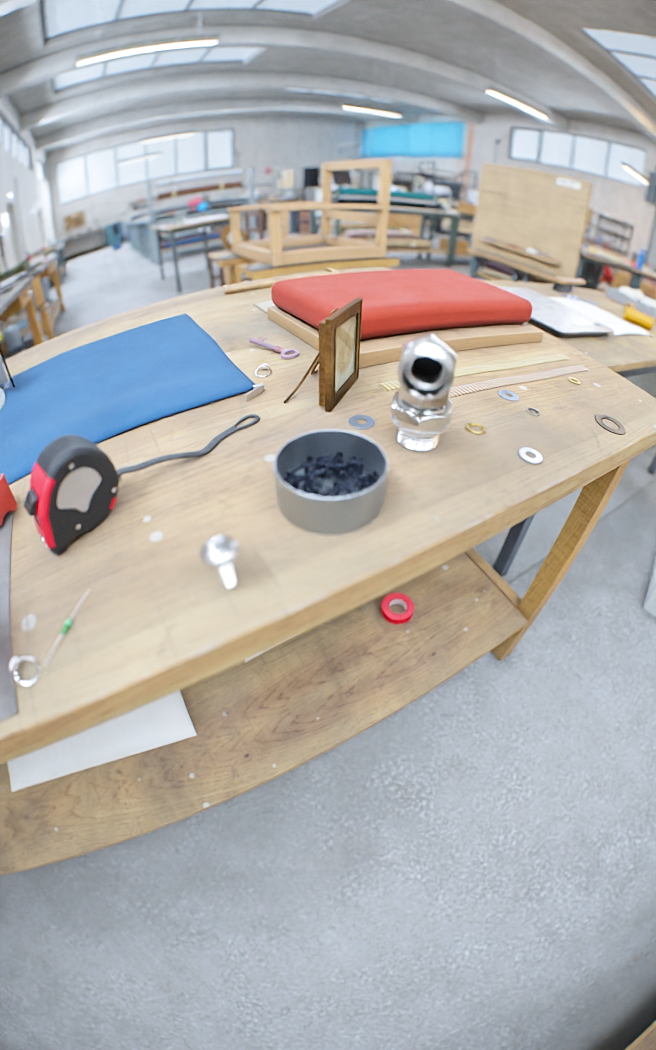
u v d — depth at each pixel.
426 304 0.498
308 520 0.293
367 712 0.785
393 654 0.872
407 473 0.350
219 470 0.347
